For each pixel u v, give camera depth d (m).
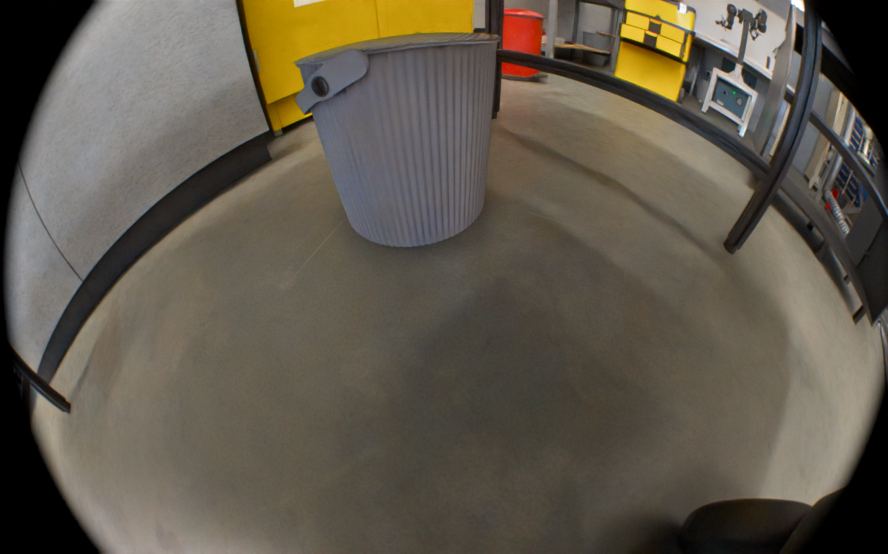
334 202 0.489
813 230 0.499
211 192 0.565
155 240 0.475
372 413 0.258
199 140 0.426
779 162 0.211
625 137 0.714
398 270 0.379
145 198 0.372
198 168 0.463
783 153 0.194
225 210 0.513
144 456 0.159
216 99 0.401
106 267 0.346
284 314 0.334
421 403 0.266
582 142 0.654
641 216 0.452
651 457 0.204
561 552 0.155
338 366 0.291
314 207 0.483
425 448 0.236
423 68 0.215
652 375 0.265
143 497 0.112
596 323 0.317
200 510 0.146
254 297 0.352
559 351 0.297
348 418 0.253
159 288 0.365
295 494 0.193
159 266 0.407
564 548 0.158
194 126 0.395
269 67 0.572
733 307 0.310
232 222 0.478
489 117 0.326
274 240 0.430
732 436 0.186
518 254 0.392
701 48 1.508
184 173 0.437
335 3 0.551
